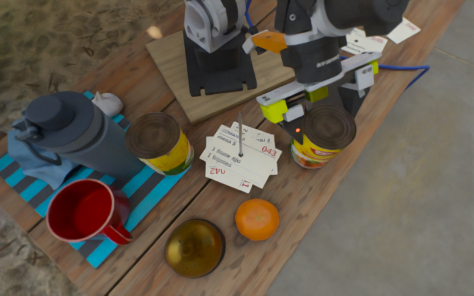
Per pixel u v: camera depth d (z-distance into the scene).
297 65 0.273
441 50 1.768
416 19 0.555
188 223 0.350
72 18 1.936
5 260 1.250
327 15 0.218
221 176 0.391
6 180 0.411
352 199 1.351
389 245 1.257
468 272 1.205
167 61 0.495
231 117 0.459
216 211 0.391
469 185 1.375
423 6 0.571
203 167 0.421
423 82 1.656
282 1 0.244
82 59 1.767
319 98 0.282
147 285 0.351
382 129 1.519
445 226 1.290
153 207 0.391
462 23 1.869
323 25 0.223
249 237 0.342
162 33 0.545
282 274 1.209
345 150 0.430
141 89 0.486
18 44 1.830
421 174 1.403
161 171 0.382
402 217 1.311
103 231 0.323
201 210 0.392
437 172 1.407
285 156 0.427
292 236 0.375
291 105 0.298
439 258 1.231
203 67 0.460
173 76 0.480
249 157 0.401
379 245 1.257
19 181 0.410
